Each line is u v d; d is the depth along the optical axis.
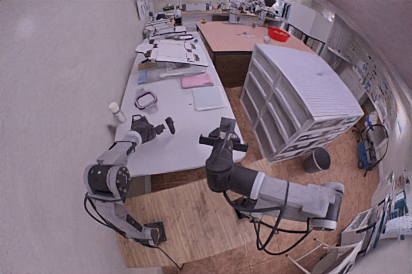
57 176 0.306
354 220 0.830
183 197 0.568
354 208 1.023
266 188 0.231
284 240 1.024
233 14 1.685
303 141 0.988
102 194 0.236
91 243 0.354
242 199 0.488
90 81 0.556
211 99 0.858
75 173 0.413
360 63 1.141
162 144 0.720
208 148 0.710
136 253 0.435
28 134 0.173
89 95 0.556
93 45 0.525
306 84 0.825
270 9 2.363
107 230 0.505
